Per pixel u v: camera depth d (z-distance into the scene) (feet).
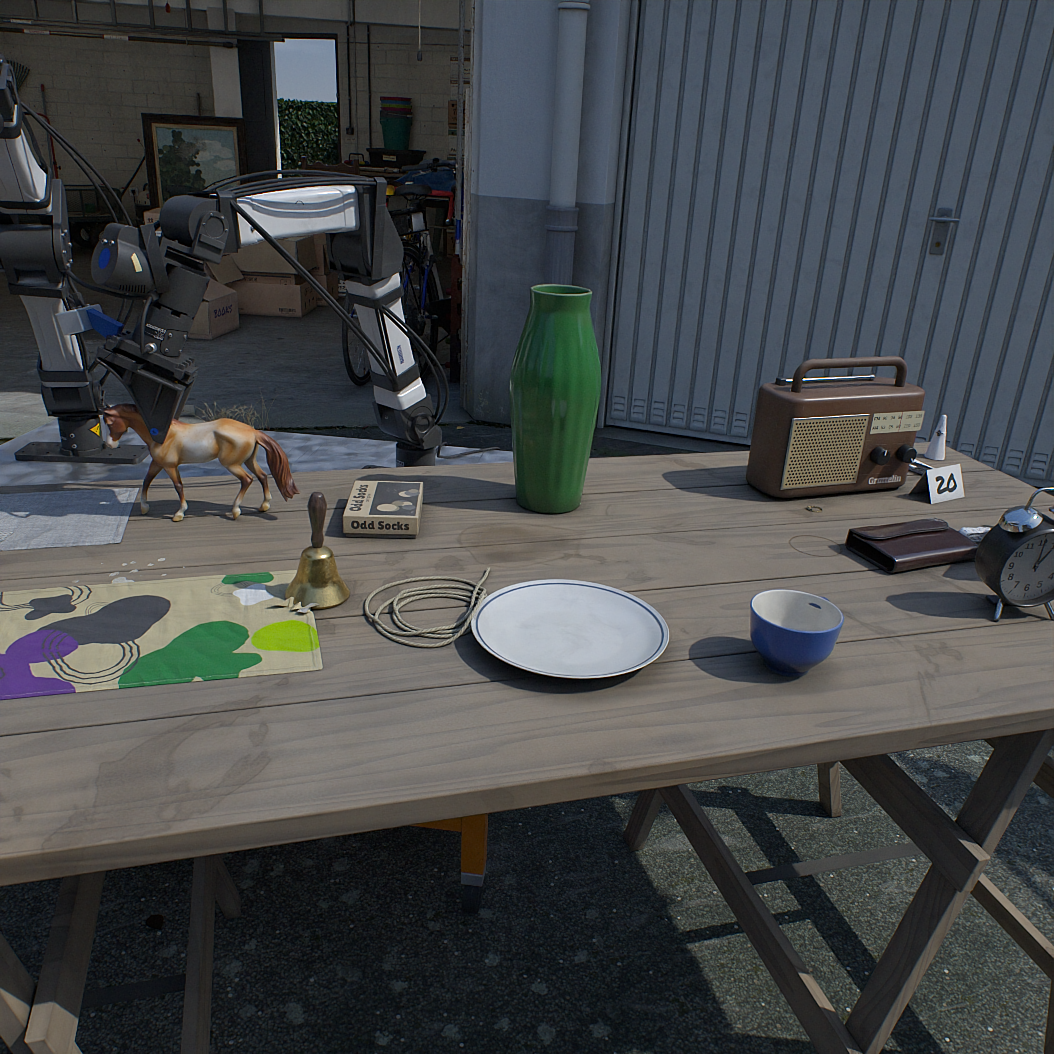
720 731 2.643
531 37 11.486
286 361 16.463
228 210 3.490
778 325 12.265
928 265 11.410
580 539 3.845
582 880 5.365
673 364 12.972
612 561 3.662
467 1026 4.460
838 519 4.193
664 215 12.239
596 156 11.745
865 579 3.621
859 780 3.859
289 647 2.951
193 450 3.693
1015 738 3.274
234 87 25.228
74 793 2.279
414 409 4.532
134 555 3.516
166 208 3.503
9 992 2.484
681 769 2.526
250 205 3.569
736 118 11.527
